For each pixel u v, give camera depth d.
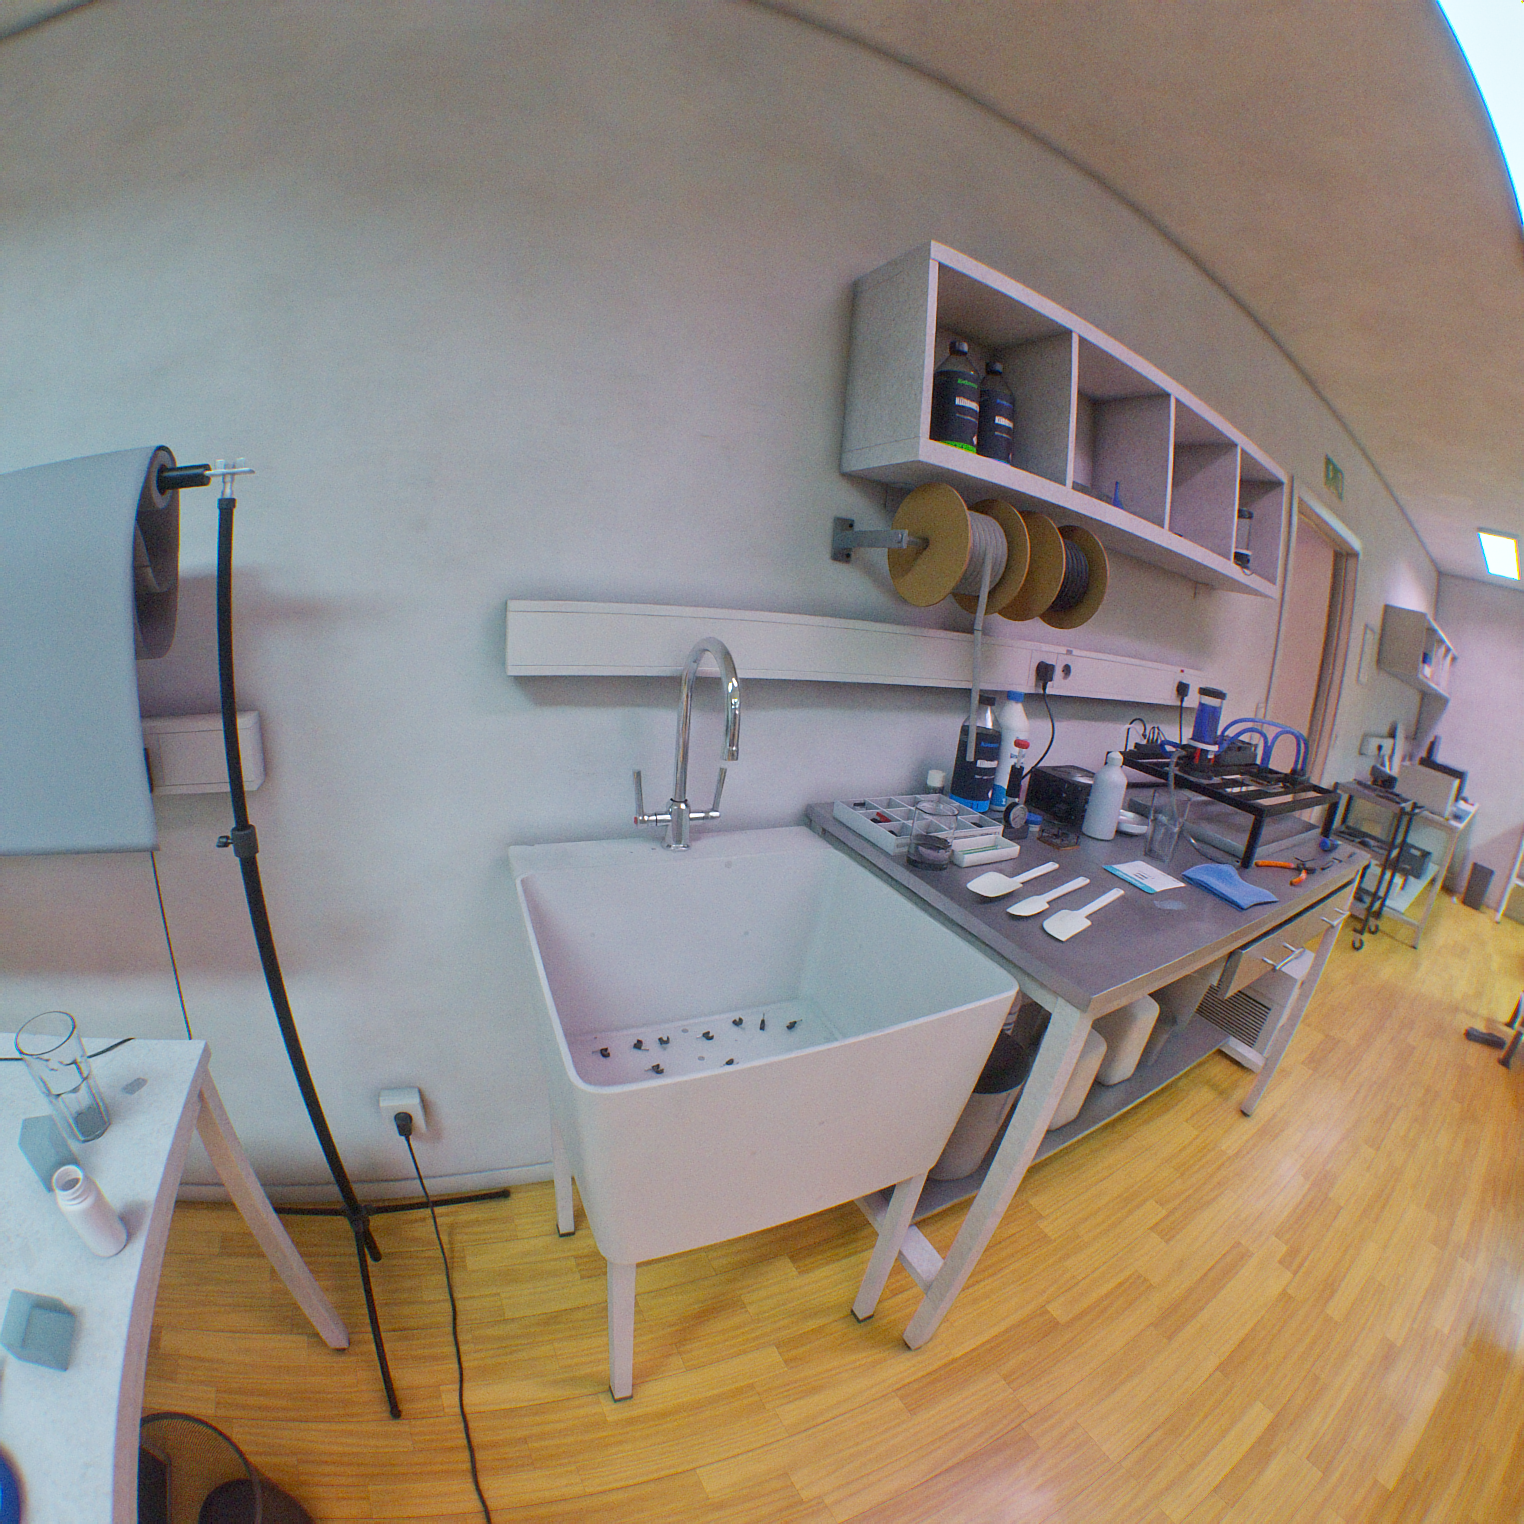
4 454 0.503
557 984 1.030
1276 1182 1.246
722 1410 0.833
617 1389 0.815
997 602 1.055
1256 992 1.730
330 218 0.631
